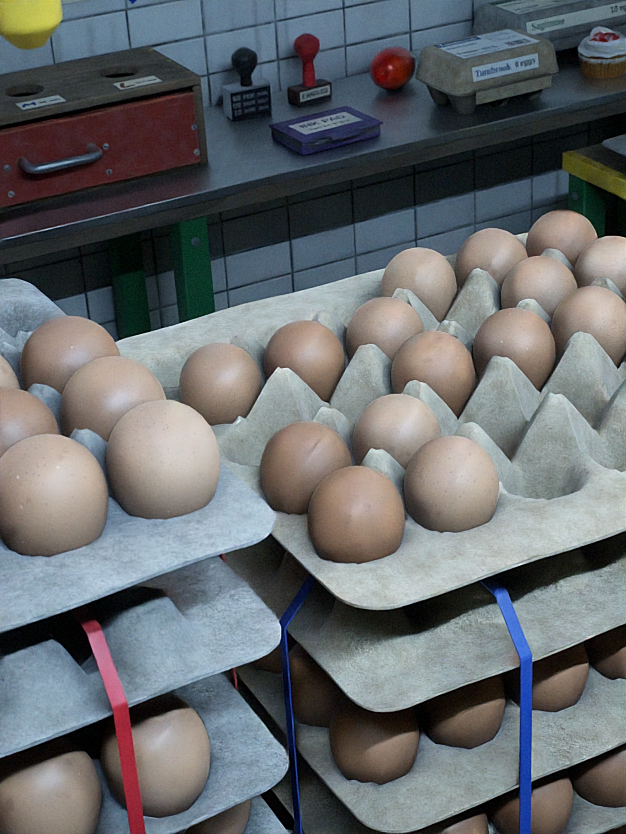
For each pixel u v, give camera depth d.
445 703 0.772
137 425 0.639
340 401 0.838
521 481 0.780
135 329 2.120
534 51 1.994
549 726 0.785
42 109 1.775
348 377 0.836
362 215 2.274
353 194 2.253
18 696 0.619
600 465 0.764
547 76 2.003
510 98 2.048
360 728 0.753
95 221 1.775
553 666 0.789
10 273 2.056
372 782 0.761
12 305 0.835
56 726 0.619
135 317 2.112
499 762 0.766
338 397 0.838
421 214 2.321
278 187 1.868
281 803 0.829
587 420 0.832
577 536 0.714
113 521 0.643
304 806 0.824
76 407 0.676
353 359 0.836
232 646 0.657
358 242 2.289
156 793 0.664
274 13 2.084
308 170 1.877
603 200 2.045
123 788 0.667
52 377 0.711
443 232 2.353
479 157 2.329
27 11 0.547
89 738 0.688
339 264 2.289
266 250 2.222
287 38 2.107
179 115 1.844
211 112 2.067
